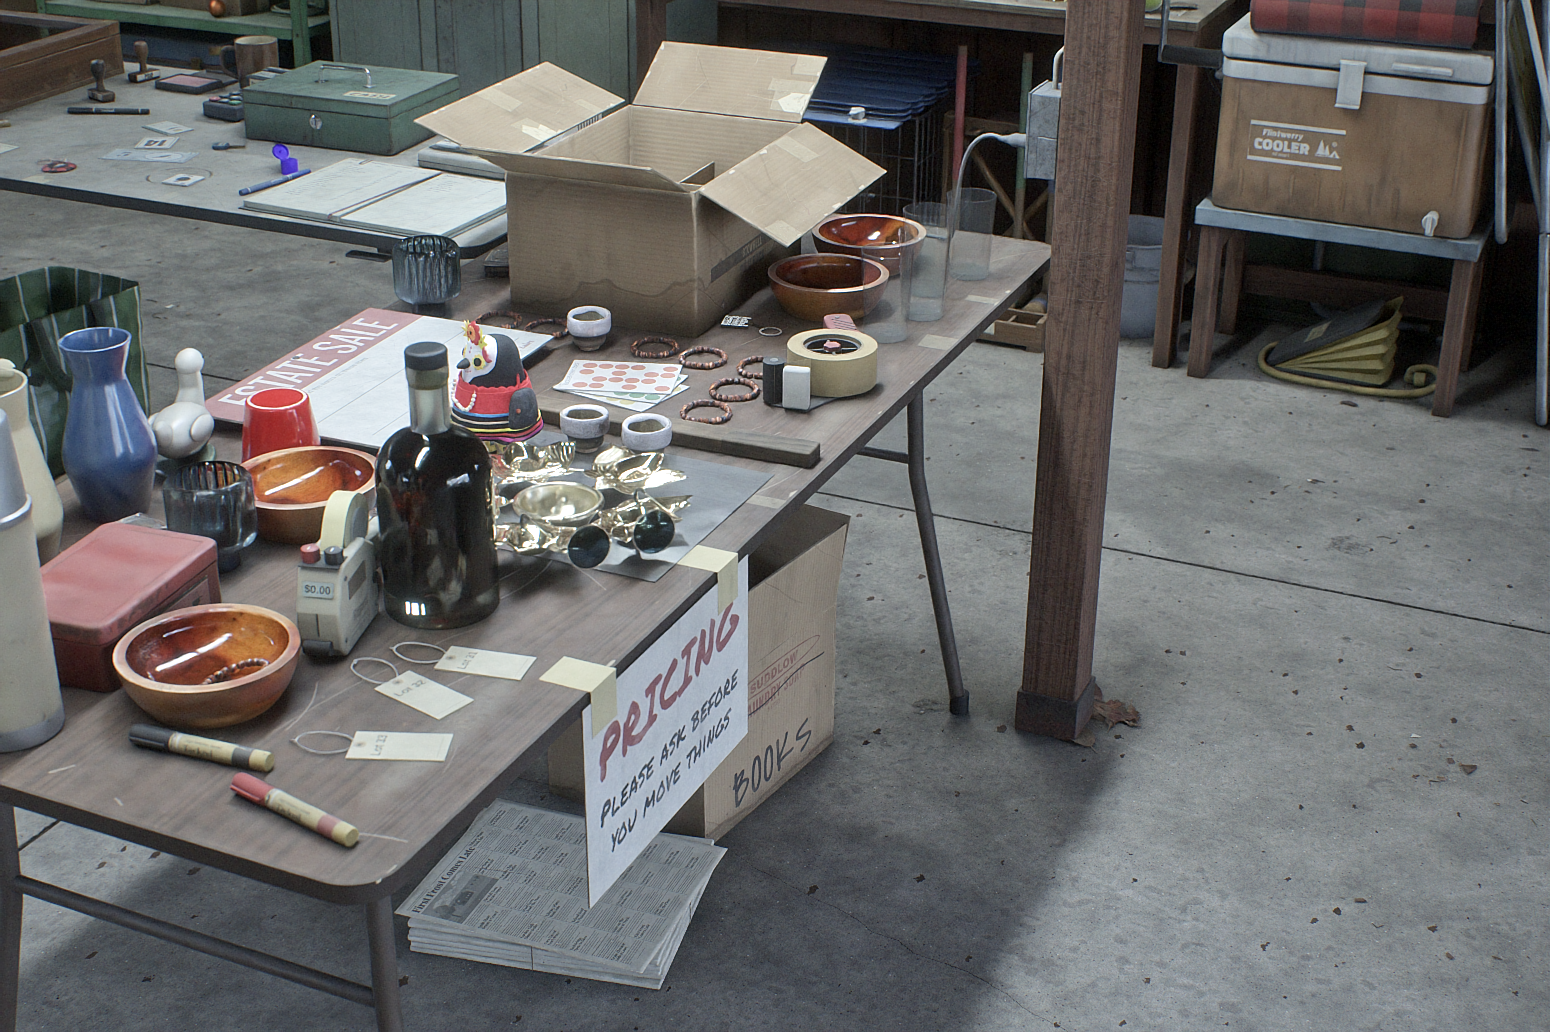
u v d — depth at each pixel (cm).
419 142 364.5
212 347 480.4
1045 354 302.3
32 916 281.4
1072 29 281.8
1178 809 308.2
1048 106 287.9
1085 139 287.1
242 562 214.6
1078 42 282.2
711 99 305.7
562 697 190.2
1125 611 365.4
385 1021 196.6
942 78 504.2
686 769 215.4
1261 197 445.0
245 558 215.5
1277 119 437.1
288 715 186.8
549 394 257.4
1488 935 280.4
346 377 255.9
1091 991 269.2
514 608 205.9
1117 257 295.8
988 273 301.5
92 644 187.8
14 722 179.4
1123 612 365.0
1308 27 426.0
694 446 242.1
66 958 273.1
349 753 180.7
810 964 273.9
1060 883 291.0
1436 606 368.0
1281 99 435.1
